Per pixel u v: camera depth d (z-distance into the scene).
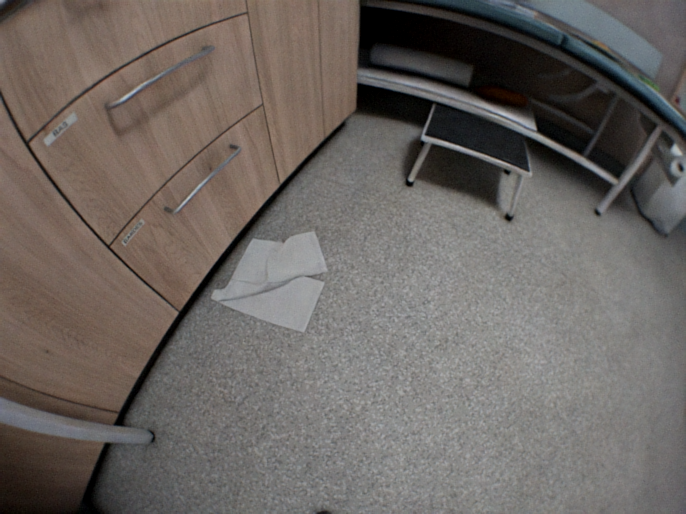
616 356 0.642
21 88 0.117
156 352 0.656
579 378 0.622
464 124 0.886
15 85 0.105
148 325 0.536
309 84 0.750
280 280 0.789
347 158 1.106
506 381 0.642
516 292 0.786
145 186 0.416
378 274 0.818
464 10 0.635
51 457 0.253
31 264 0.232
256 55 0.503
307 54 0.661
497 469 0.516
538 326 0.723
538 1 0.733
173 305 0.604
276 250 0.849
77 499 0.295
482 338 0.711
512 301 0.769
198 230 0.604
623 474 0.408
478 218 0.944
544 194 1.042
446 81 1.095
